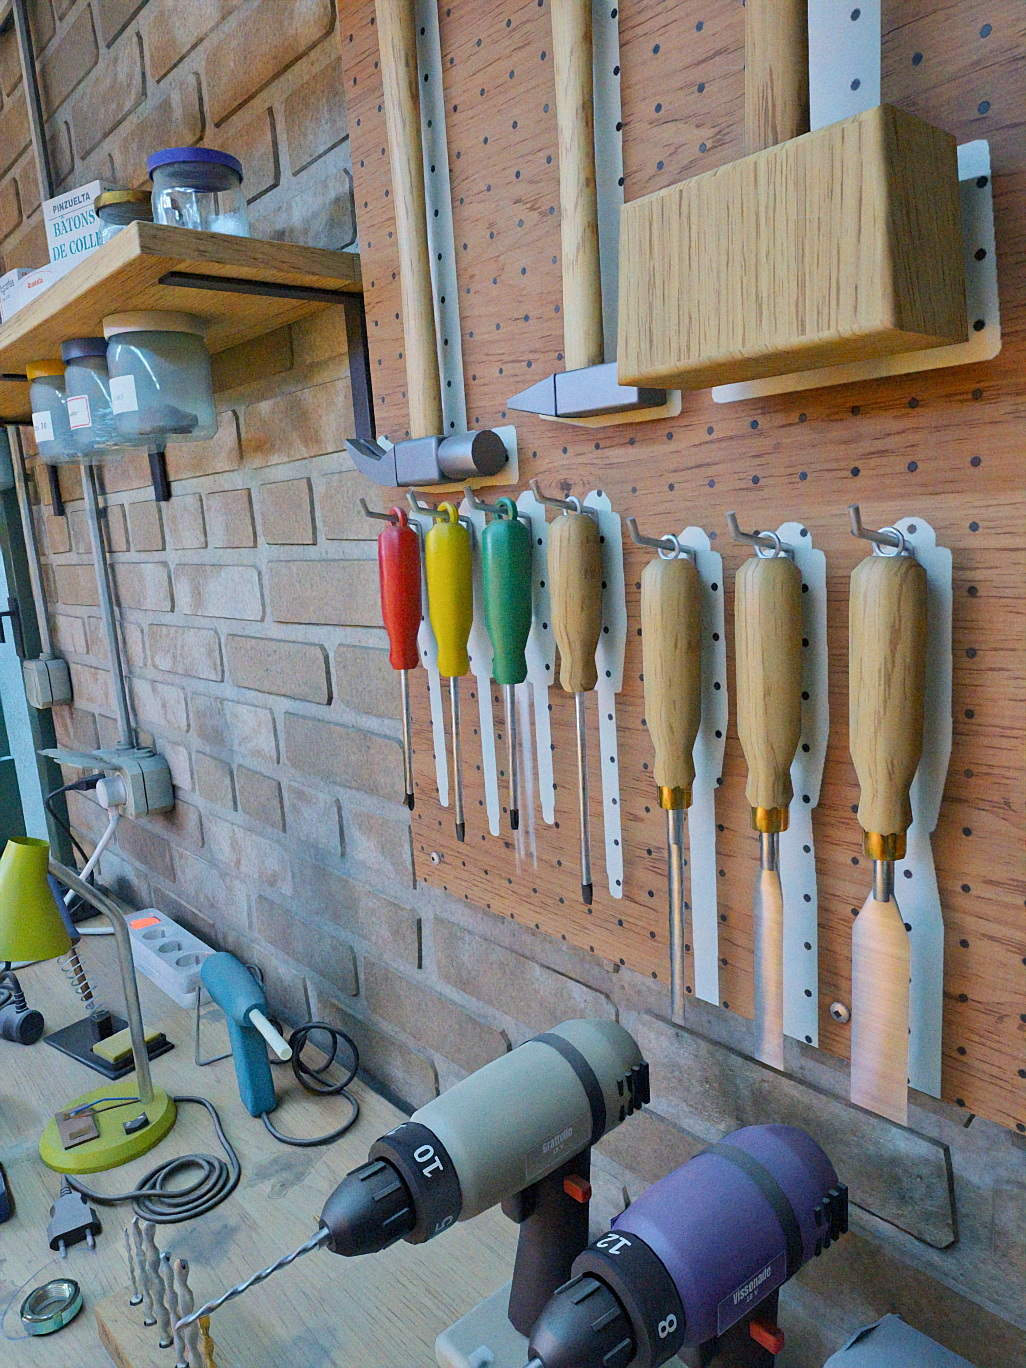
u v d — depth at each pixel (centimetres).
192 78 85.4
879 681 37.2
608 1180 67.5
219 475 95.8
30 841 81.0
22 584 153.6
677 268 36.3
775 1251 41.1
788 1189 42.7
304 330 78.6
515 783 56.5
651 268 37.2
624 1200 66.5
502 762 61.5
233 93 80.6
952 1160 47.1
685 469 46.5
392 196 60.1
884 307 30.6
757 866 47.4
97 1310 62.8
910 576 36.3
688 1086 59.8
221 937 117.4
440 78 54.9
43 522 143.4
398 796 79.7
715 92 41.8
